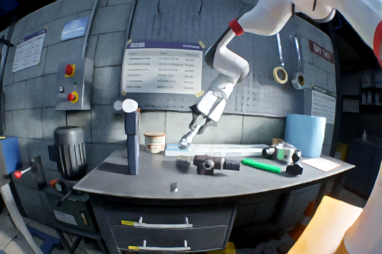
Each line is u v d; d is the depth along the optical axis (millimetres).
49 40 601
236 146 783
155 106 767
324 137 984
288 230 1057
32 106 660
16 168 496
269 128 888
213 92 576
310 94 896
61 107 620
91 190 312
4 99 583
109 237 370
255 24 349
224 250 744
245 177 456
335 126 980
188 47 732
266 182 414
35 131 692
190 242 407
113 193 320
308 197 1077
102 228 361
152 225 337
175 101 775
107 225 361
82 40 654
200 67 758
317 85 894
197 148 714
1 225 432
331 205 263
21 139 674
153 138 667
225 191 372
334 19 800
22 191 726
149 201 366
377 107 1185
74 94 617
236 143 874
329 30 825
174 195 346
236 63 493
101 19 646
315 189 1076
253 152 689
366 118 1462
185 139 530
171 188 379
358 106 1638
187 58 742
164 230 386
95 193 311
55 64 648
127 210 362
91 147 772
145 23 679
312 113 919
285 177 439
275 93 837
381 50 72
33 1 506
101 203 347
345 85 1913
